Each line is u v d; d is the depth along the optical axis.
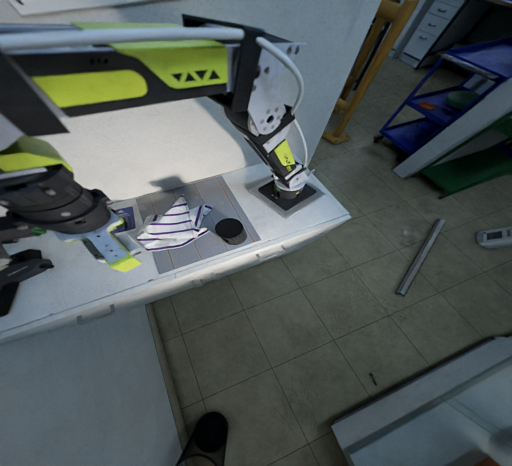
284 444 0.935
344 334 1.153
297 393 1.026
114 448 0.646
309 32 0.331
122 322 0.954
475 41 2.407
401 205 1.589
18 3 0.204
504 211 1.554
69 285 0.477
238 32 0.117
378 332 1.157
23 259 0.480
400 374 1.061
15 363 0.536
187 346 1.130
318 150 1.905
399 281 1.298
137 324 1.040
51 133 0.110
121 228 0.540
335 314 1.205
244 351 1.117
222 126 0.459
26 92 0.089
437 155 1.395
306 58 0.373
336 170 1.778
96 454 0.594
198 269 0.496
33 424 0.507
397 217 1.535
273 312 1.213
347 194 1.646
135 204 0.592
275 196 0.566
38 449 0.493
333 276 1.317
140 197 0.601
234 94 0.156
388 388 1.032
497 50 1.239
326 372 1.067
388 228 1.489
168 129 0.416
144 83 0.115
